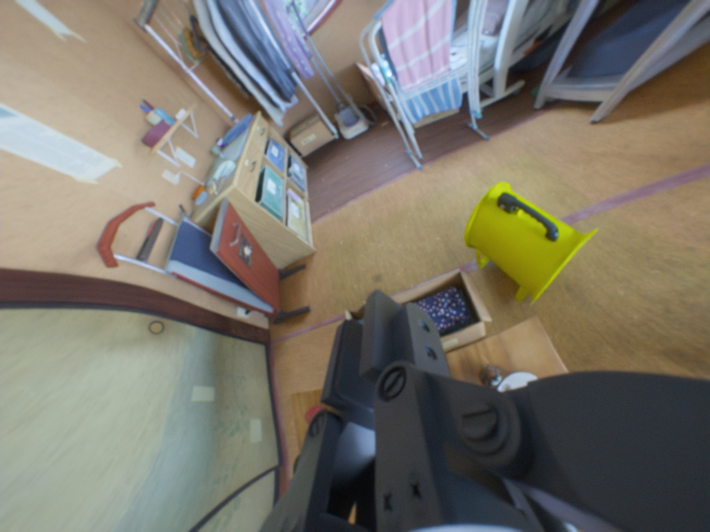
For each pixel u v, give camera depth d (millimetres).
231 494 863
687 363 684
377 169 1783
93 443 663
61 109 952
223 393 1030
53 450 632
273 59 1520
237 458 925
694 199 839
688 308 725
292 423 1208
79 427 656
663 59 993
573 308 833
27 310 669
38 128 871
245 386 1188
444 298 971
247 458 963
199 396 906
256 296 1372
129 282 832
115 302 766
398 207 1529
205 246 1099
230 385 1096
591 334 772
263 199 1317
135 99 1226
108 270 795
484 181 1312
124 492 683
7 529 598
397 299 1041
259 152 1448
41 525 616
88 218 821
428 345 66
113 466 677
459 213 1307
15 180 767
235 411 1036
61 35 1129
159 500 724
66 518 632
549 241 663
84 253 771
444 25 893
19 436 615
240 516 897
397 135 1875
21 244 707
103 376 701
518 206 702
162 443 749
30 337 656
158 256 986
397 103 1197
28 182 780
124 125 1099
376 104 2273
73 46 1138
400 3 818
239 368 1217
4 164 775
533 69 1515
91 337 711
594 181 995
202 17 1238
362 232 1578
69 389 661
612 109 1077
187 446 797
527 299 952
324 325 1407
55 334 676
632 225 861
